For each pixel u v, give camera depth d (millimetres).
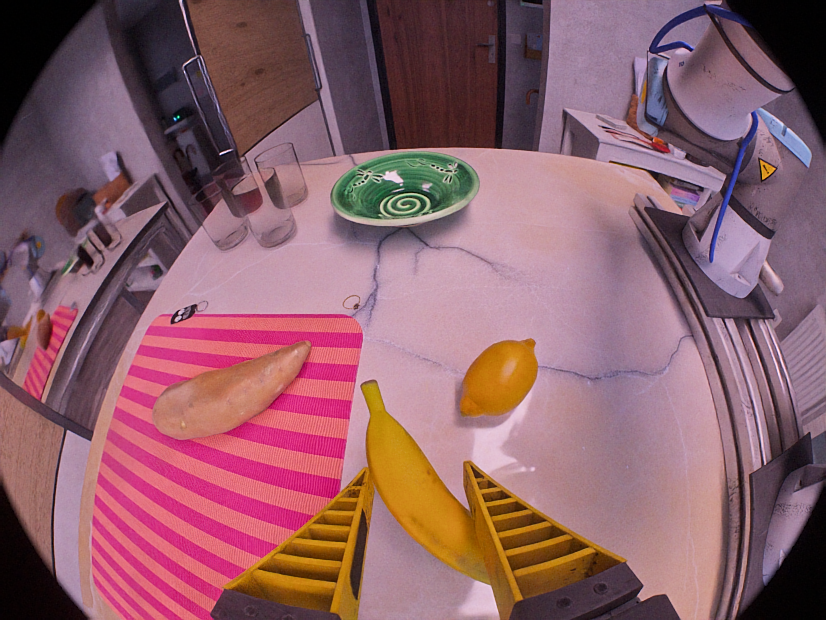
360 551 85
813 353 321
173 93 390
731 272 179
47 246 192
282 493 181
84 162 231
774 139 69
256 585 57
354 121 1611
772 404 130
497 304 272
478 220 350
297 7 752
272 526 164
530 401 213
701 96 92
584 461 177
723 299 189
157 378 250
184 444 204
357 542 84
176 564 129
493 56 1580
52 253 206
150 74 297
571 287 275
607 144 660
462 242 328
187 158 511
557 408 206
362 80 1640
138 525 145
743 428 123
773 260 635
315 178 476
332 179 463
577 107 838
